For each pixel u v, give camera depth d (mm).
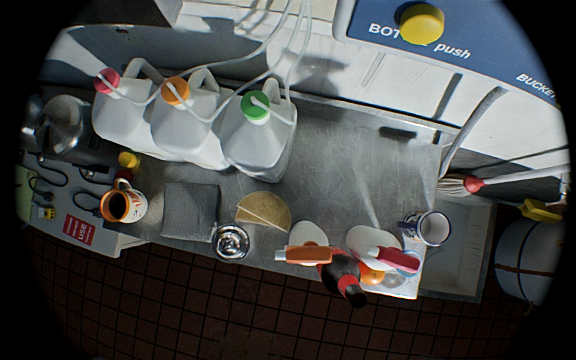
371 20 192
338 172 664
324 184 661
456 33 179
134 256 1519
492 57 190
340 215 653
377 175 664
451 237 1487
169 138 412
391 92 512
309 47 424
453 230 1491
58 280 1497
